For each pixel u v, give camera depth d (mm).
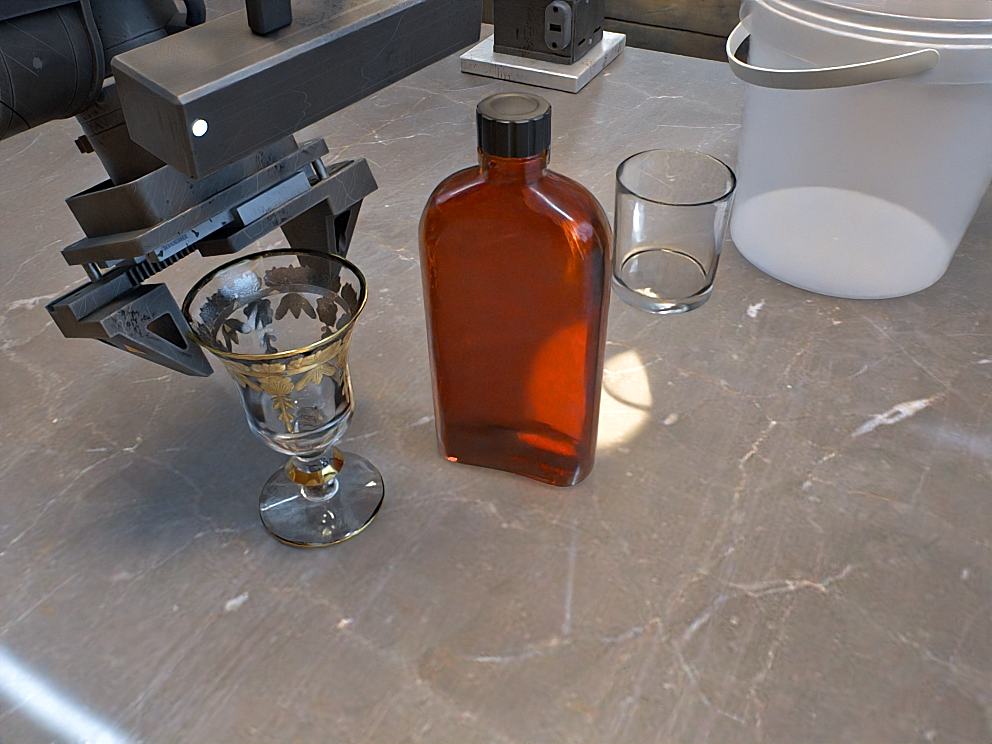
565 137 805
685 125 820
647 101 865
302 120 247
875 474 471
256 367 354
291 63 232
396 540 442
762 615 404
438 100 877
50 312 353
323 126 833
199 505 463
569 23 865
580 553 433
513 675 382
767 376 536
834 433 496
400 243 665
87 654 394
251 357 344
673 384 532
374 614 408
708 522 447
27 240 679
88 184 749
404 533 445
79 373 550
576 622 403
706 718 365
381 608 411
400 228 682
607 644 394
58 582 426
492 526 448
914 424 501
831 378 533
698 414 511
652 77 914
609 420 508
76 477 480
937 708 367
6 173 768
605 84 901
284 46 232
